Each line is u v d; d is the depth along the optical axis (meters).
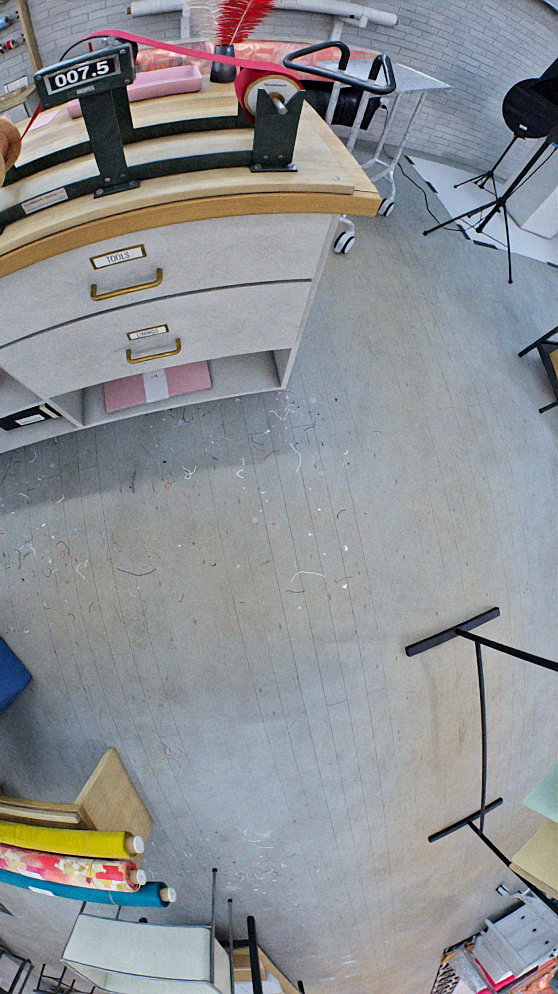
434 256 1.496
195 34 0.609
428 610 1.253
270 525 1.225
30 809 0.577
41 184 0.307
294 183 0.344
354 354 1.345
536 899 0.817
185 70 0.386
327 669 1.185
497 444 1.380
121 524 1.167
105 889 0.478
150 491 1.192
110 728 1.062
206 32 0.255
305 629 1.195
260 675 1.157
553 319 1.575
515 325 1.505
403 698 1.200
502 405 1.412
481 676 1.073
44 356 0.608
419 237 1.507
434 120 1.359
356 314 1.374
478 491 1.338
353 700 1.179
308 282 0.608
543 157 1.089
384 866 1.071
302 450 1.270
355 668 1.196
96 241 0.359
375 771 1.148
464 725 1.211
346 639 1.206
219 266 0.516
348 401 1.315
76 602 1.112
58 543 1.129
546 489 1.392
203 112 0.384
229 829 1.046
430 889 1.056
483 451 1.365
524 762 1.217
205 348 0.786
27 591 1.090
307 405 1.294
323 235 0.477
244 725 1.125
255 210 0.383
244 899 0.972
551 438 1.435
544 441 1.425
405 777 1.155
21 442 1.039
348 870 1.054
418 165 1.660
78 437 1.183
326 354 1.330
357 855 1.074
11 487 1.127
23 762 0.972
